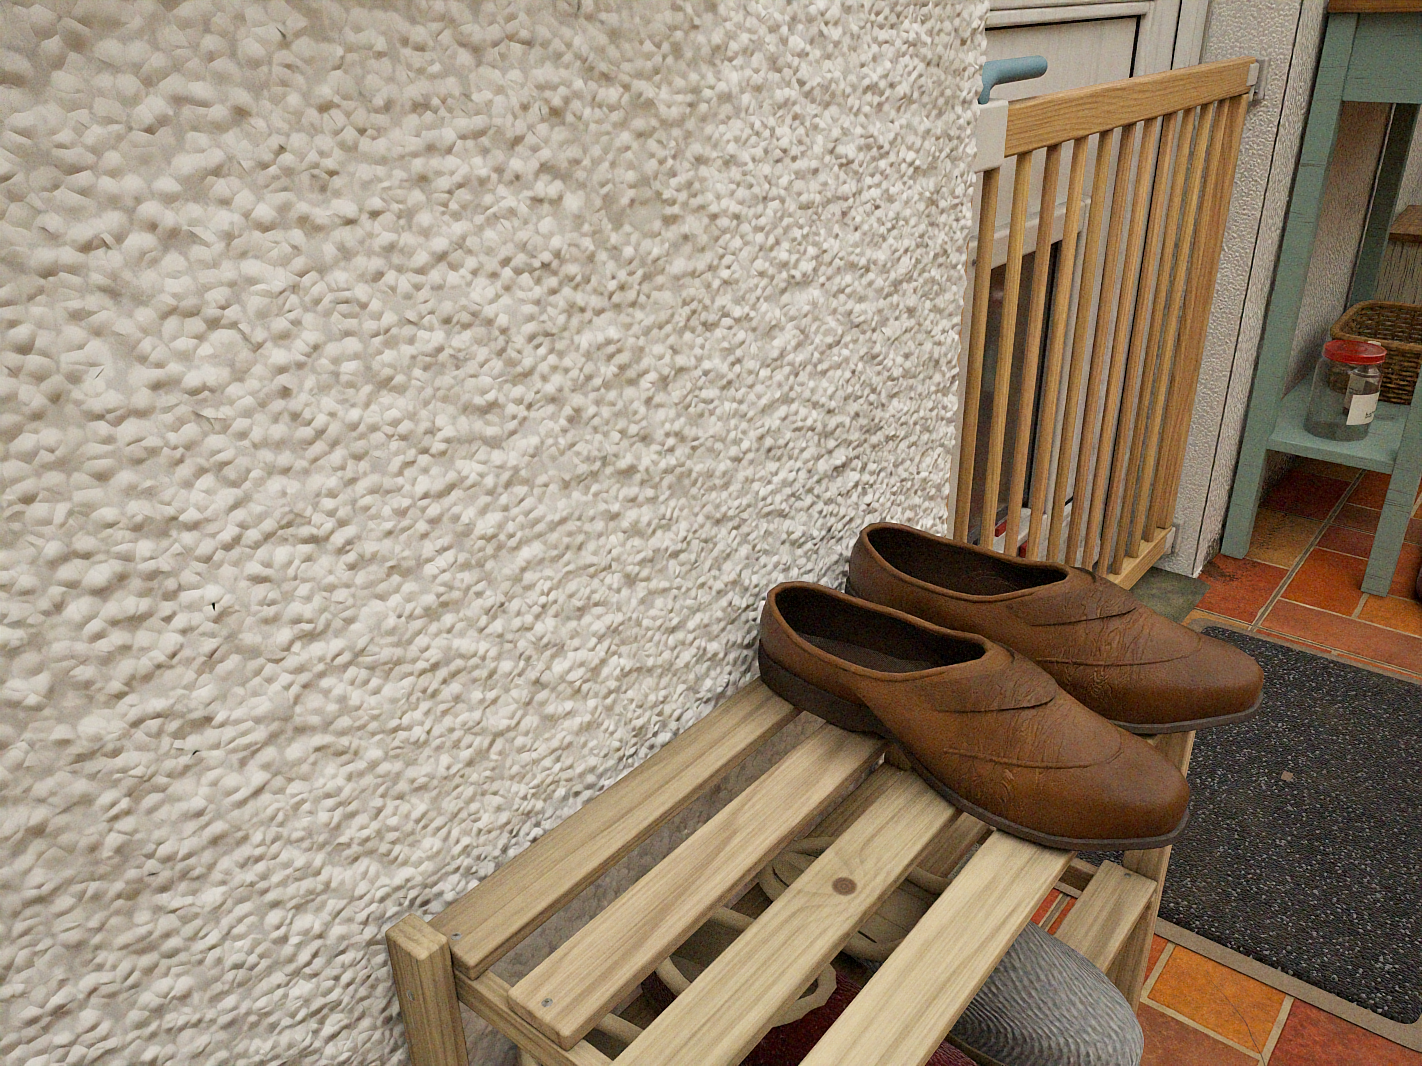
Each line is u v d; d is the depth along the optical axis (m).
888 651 0.754
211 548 0.443
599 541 0.630
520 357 0.543
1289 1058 1.013
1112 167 1.492
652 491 0.654
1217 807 1.310
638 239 0.590
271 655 0.479
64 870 0.429
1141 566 1.686
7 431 0.375
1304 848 1.246
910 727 0.659
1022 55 1.205
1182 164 1.369
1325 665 1.573
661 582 0.684
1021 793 0.619
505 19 0.486
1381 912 1.159
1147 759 0.615
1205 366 1.685
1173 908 1.168
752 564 0.761
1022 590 0.741
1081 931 0.815
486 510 0.556
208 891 0.487
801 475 0.781
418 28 0.454
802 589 0.760
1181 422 1.673
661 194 0.592
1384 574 1.744
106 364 0.393
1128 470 1.554
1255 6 1.478
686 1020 0.523
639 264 0.594
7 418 0.373
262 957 0.519
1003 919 0.576
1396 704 1.487
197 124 0.397
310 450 0.468
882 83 0.727
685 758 0.701
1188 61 1.506
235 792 0.481
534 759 0.636
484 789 0.610
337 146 0.441
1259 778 1.356
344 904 0.549
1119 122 1.156
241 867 0.495
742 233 0.658
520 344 0.540
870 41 0.711
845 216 0.737
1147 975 1.101
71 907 0.436
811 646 0.703
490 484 0.551
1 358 0.368
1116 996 0.704
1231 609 1.733
